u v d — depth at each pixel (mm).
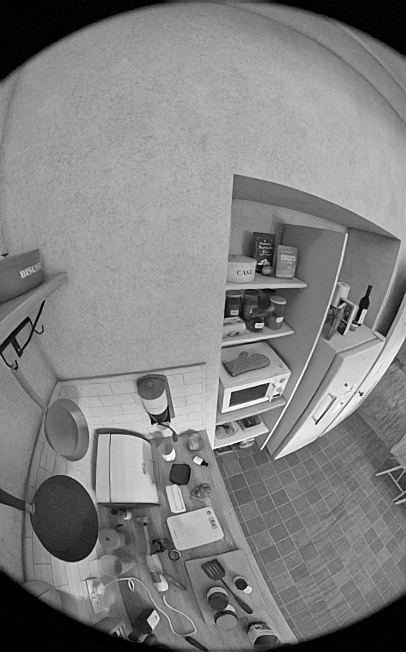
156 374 652
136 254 438
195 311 583
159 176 351
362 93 223
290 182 442
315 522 910
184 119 278
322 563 536
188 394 769
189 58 149
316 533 813
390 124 311
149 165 327
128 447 696
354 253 1128
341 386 970
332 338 928
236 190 620
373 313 1056
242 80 222
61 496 244
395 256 810
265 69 195
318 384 965
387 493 921
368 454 1401
